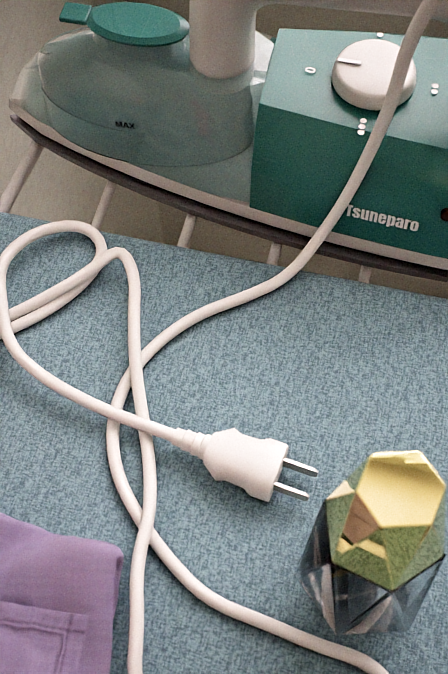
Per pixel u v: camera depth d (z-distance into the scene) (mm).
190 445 410
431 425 428
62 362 446
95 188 1012
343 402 434
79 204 970
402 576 300
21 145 787
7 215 489
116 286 466
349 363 444
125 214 1153
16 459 423
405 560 291
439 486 281
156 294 463
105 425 430
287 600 391
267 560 400
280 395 436
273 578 396
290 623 387
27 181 816
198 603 391
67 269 471
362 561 300
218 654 381
